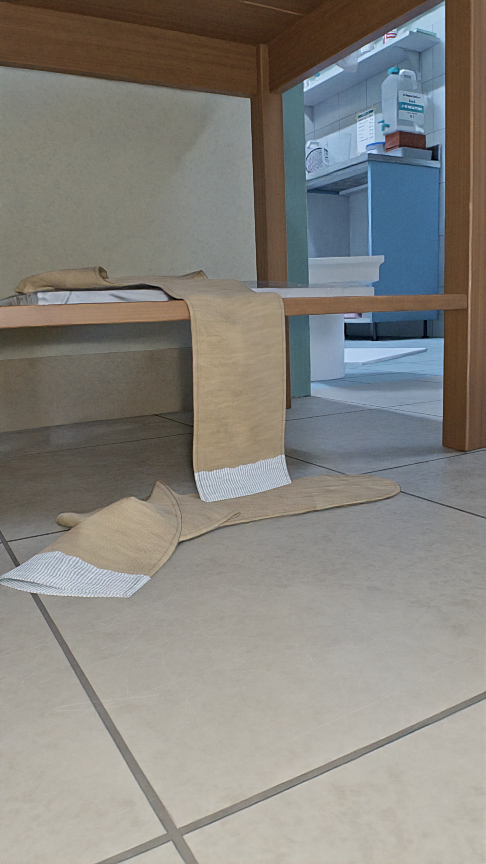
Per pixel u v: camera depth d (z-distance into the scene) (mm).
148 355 992
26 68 780
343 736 225
